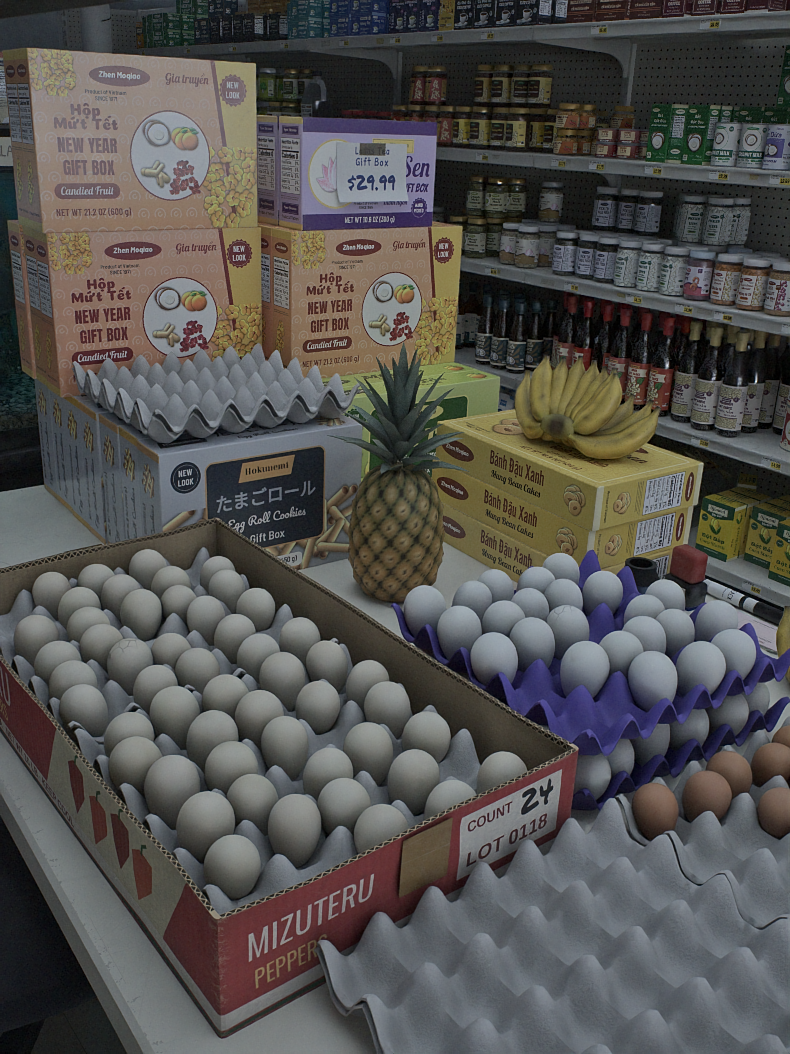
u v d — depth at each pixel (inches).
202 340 62.11
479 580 44.80
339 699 38.50
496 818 32.32
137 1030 27.99
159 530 50.97
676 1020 27.46
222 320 62.44
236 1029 27.92
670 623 41.26
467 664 39.32
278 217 63.06
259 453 52.48
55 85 52.86
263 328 65.29
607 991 28.16
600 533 51.21
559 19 121.45
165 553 50.78
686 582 53.39
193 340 61.77
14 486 72.88
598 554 51.67
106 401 53.98
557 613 41.14
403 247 65.12
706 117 106.30
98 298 57.59
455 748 36.91
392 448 50.63
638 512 52.09
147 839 29.21
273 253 62.36
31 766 37.94
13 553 57.10
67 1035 62.12
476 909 31.26
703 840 34.67
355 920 29.65
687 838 35.06
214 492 51.71
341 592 54.00
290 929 28.00
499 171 152.02
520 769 33.97
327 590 44.80
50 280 55.78
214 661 40.35
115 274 57.70
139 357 59.41
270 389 54.76
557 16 121.11
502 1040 26.40
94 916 31.75
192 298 60.85
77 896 32.53
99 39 187.24
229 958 26.86
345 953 29.83
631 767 37.70
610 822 34.55
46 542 58.71
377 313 65.61
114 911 31.98
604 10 111.34
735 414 111.68
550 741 34.89
